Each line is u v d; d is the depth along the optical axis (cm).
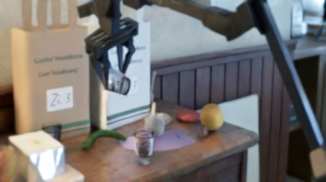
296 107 81.9
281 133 234.6
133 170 103.0
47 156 92.3
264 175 228.7
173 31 173.6
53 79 116.8
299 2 328.1
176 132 127.5
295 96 81.7
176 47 175.8
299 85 83.4
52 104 117.6
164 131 128.9
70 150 113.9
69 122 121.6
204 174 116.7
